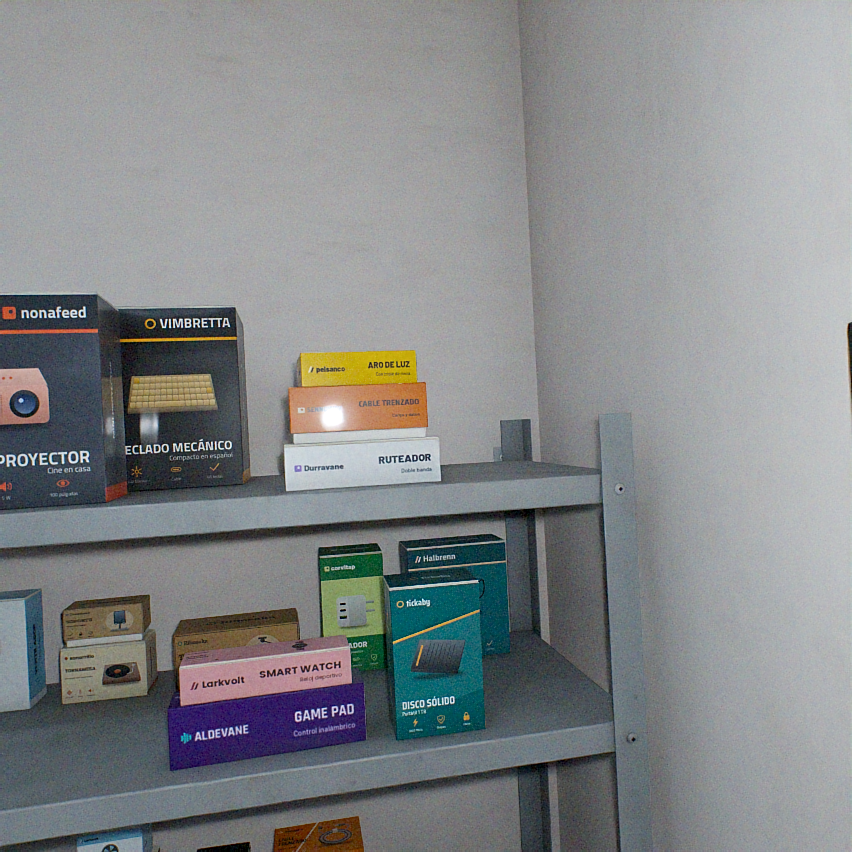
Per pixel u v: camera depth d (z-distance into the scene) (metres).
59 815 0.578
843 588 0.476
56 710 0.780
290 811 0.971
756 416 0.557
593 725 0.675
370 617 0.861
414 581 0.684
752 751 0.582
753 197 0.548
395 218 1.012
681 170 0.645
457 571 0.720
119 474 0.681
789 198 0.509
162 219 0.948
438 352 1.022
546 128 0.965
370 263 1.004
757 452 0.558
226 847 0.881
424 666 0.667
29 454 0.611
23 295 0.611
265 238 0.975
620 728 0.674
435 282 1.023
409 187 1.017
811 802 0.517
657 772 0.744
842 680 0.481
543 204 0.990
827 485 0.486
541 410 1.038
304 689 0.655
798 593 0.519
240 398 0.782
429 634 0.668
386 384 0.677
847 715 0.478
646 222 0.711
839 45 0.457
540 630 0.969
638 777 0.677
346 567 0.856
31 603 0.804
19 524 0.575
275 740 0.645
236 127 0.969
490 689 0.778
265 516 0.614
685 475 0.663
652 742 0.751
